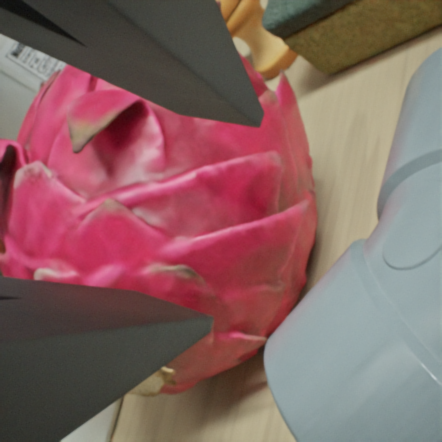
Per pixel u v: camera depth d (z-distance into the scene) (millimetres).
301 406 160
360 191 307
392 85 321
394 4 311
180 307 94
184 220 261
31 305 81
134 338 81
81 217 263
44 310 80
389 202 175
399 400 149
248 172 264
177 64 80
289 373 165
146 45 77
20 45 394
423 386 147
